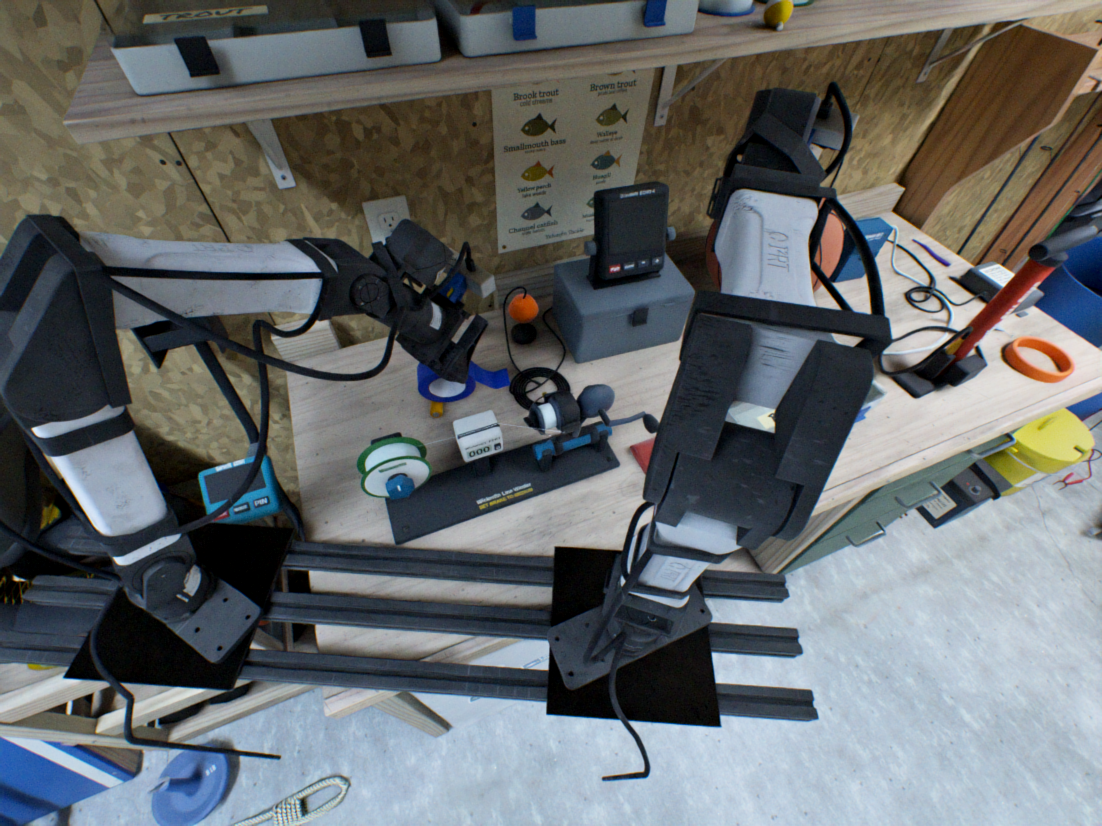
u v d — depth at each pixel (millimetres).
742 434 293
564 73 521
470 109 743
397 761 1276
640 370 920
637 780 1263
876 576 1600
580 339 874
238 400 892
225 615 597
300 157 705
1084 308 1564
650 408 865
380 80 467
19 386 334
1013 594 1573
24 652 583
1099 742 1334
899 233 1218
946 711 1371
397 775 1259
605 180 924
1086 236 702
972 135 1086
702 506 293
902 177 1248
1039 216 1265
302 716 1332
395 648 621
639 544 469
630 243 810
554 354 941
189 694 1075
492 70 493
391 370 907
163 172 657
